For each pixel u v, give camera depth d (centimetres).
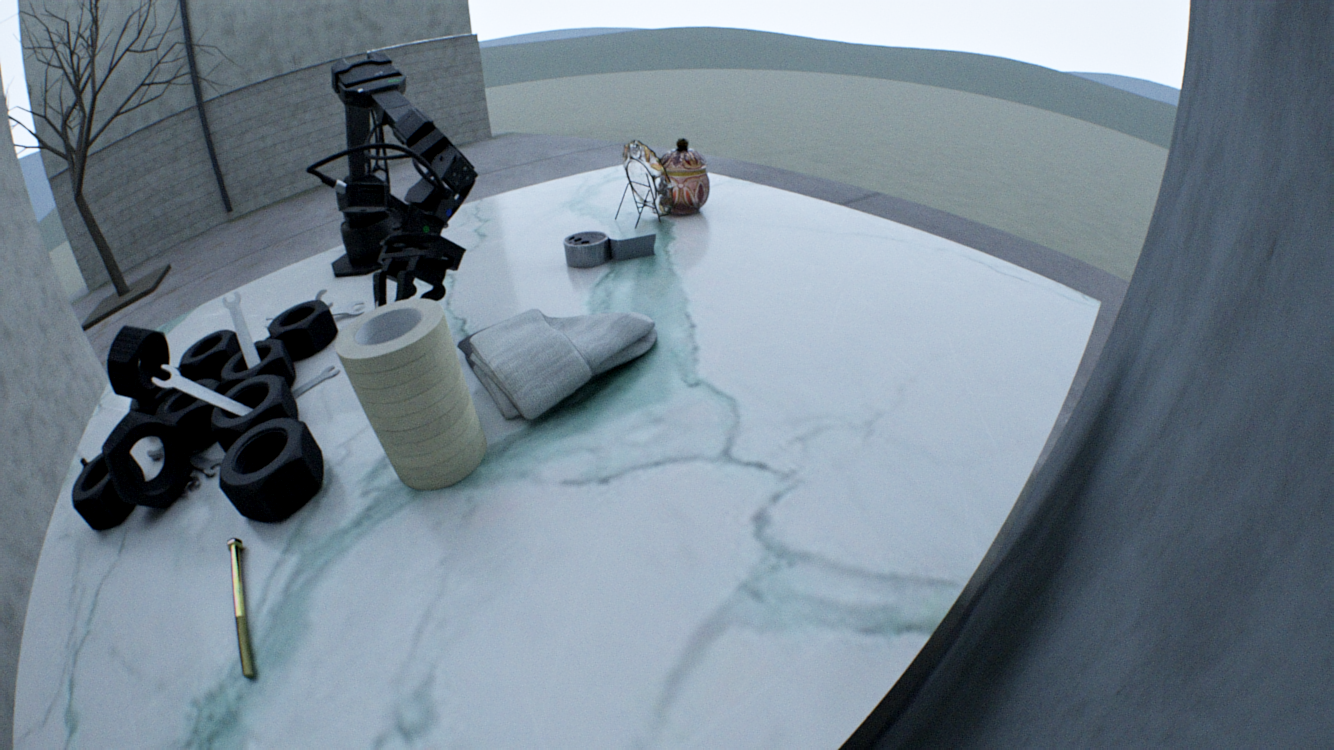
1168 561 15.5
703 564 33.0
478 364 48.8
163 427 35.0
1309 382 7.9
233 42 485.8
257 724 20.9
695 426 44.9
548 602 30.8
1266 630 5.8
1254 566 8.0
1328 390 6.5
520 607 30.5
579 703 25.1
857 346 54.7
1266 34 11.4
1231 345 17.2
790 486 38.4
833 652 26.8
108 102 373.4
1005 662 35.2
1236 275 18.6
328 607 29.3
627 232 89.0
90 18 272.3
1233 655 6.8
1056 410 43.4
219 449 43.4
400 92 59.3
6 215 90.9
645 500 38.1
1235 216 20.3
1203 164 33.6
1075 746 13.1
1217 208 25.7
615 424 45.6
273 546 33.4
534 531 35.8
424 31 696.7
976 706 33.5
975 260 76.7
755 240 83.3
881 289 66.8
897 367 51.0
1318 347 7.5
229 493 33.1
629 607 30.5
